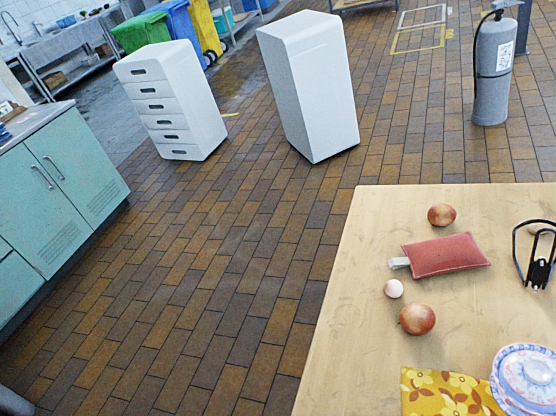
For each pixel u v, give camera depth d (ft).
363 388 2.061
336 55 7.420
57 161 7.629
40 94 19.537
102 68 23.678
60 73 19.917
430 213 2.734
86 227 8.270
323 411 2.026
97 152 8.497
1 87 8.473
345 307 2.484
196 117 9.769
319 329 2.411
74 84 22.247
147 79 9.140
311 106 7.782
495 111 7.901
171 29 15.217
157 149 10.920
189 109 9.534
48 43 18.638
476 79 7.775
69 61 21.929
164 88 9.088
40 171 7.190
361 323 2.364
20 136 6.929
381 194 3.254
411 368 2.070
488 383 1.912
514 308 2.177
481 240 2.604
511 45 7.092
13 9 19.066
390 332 2.267
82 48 22.692
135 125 14.055
